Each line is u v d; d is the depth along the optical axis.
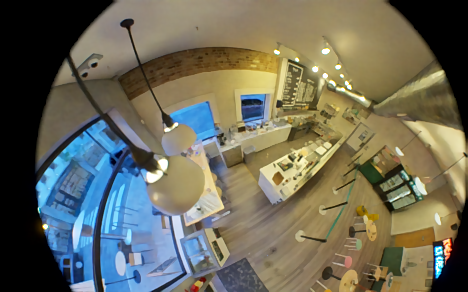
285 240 1.730
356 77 0.791
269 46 0.930
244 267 1.354
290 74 1.945
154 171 0.377
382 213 1.494
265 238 1.786
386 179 1.597
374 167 2.180
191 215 1.169
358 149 3.039
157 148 1.578
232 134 2.767
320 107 4.011
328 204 2.207
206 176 1.632
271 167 1.966
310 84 2.563
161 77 0.795
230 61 1.245
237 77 1.645
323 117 4.187
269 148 3.718
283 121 3.281
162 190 0.381
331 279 0.858
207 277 0.963
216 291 0.915
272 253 1.556
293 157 1.997
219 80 1.524
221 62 1.189
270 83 2.149
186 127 0.921
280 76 1.927
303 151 2.360
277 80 2.104
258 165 3.142
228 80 1.618
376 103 1.171
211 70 1.249
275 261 1.431
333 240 1.529
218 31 0.412
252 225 1.983
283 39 0.604
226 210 2.197
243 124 2.733
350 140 3.313
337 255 1.238
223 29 0.389
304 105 3.515
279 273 1.238
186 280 0.595
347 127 3.151
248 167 3.083
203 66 1.098
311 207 2.205
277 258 1.473
